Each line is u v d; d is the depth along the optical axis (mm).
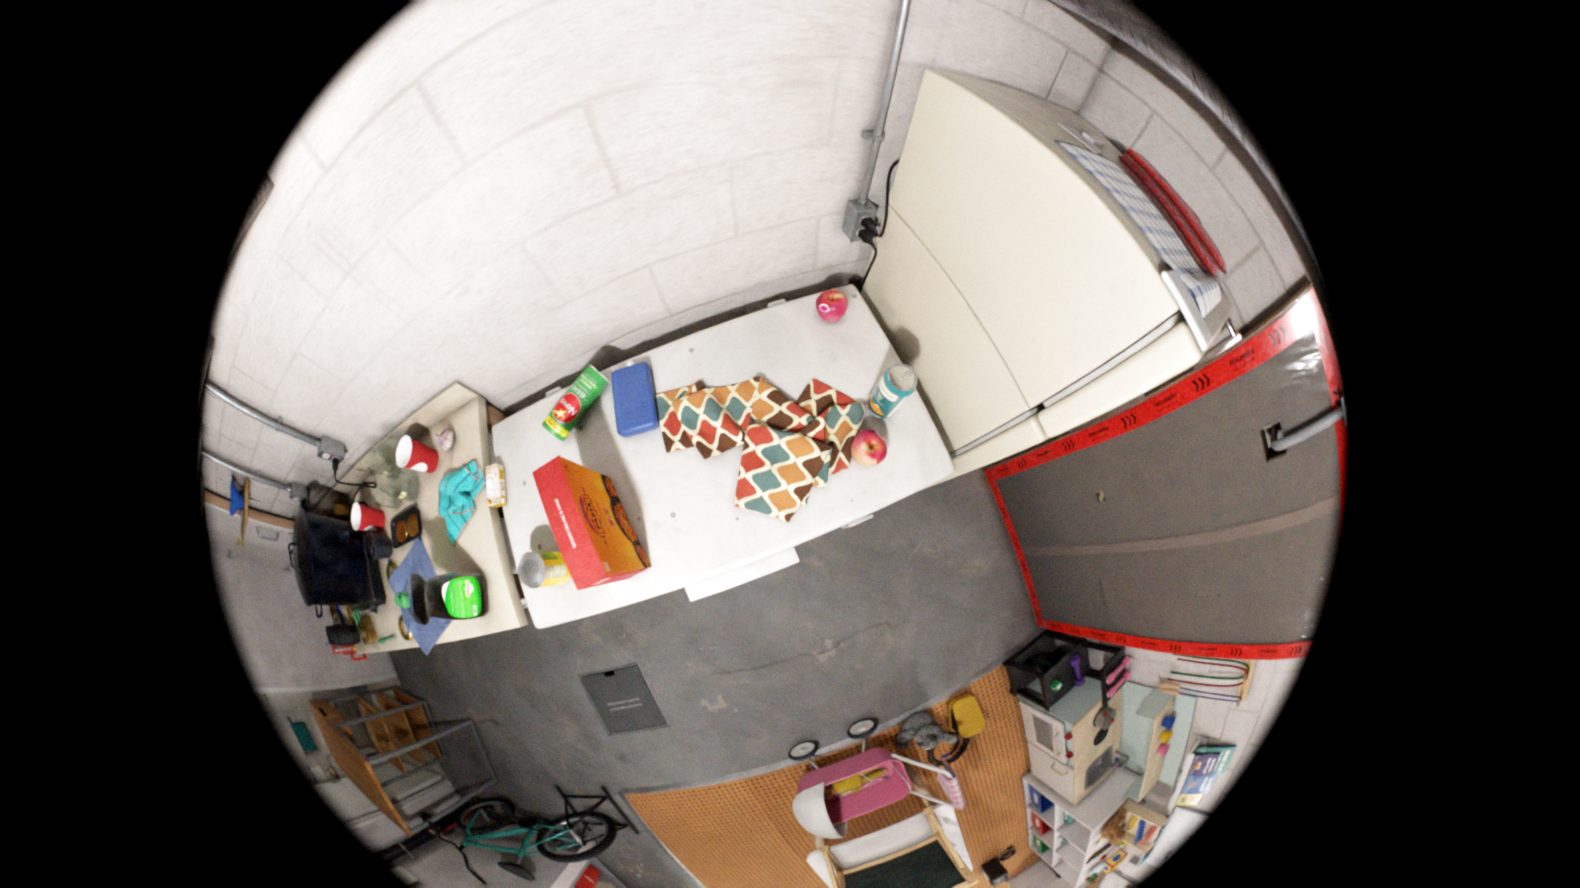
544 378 869
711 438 740
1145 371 274
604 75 266
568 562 484
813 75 366
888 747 1242
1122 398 326
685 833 1075
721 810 1139
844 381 788
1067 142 275
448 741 1097
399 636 566
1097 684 913
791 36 283
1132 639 721
